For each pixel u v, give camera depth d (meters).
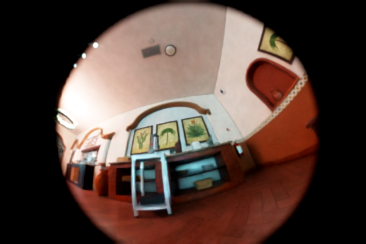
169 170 1.232
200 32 1.084
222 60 1.800
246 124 1.749
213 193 0.988
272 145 1.038
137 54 1.279
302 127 0.415
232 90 1.945
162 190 1.036
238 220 0.291
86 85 1.081
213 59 1.872
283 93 0.698
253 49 0.728
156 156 0.948
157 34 0.972
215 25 0.863
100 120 2.653
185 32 1.062
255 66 0.996
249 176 1.189
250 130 1.640
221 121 2.331
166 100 3.074
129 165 1.249
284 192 0.253
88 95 1.400
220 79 2.343
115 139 2.121
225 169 1.265
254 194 0.528
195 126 2.354
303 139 0.405
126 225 0.279
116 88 1.872
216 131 2.136
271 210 0.201
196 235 0.257
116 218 0.323
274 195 0.316
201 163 1.777
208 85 2.808
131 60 1.355
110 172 1.126
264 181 0.667
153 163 1.287
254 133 1.515
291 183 0.264
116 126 2.465
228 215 0.396
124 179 1.171
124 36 0.673
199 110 2.550
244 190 0.737
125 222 0.316
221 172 1.472
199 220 0.436
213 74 2.388
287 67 0.357
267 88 1.004
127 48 1.005
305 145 0.367
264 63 0.793
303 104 0.336
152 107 2.675
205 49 1.563
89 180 0.985
